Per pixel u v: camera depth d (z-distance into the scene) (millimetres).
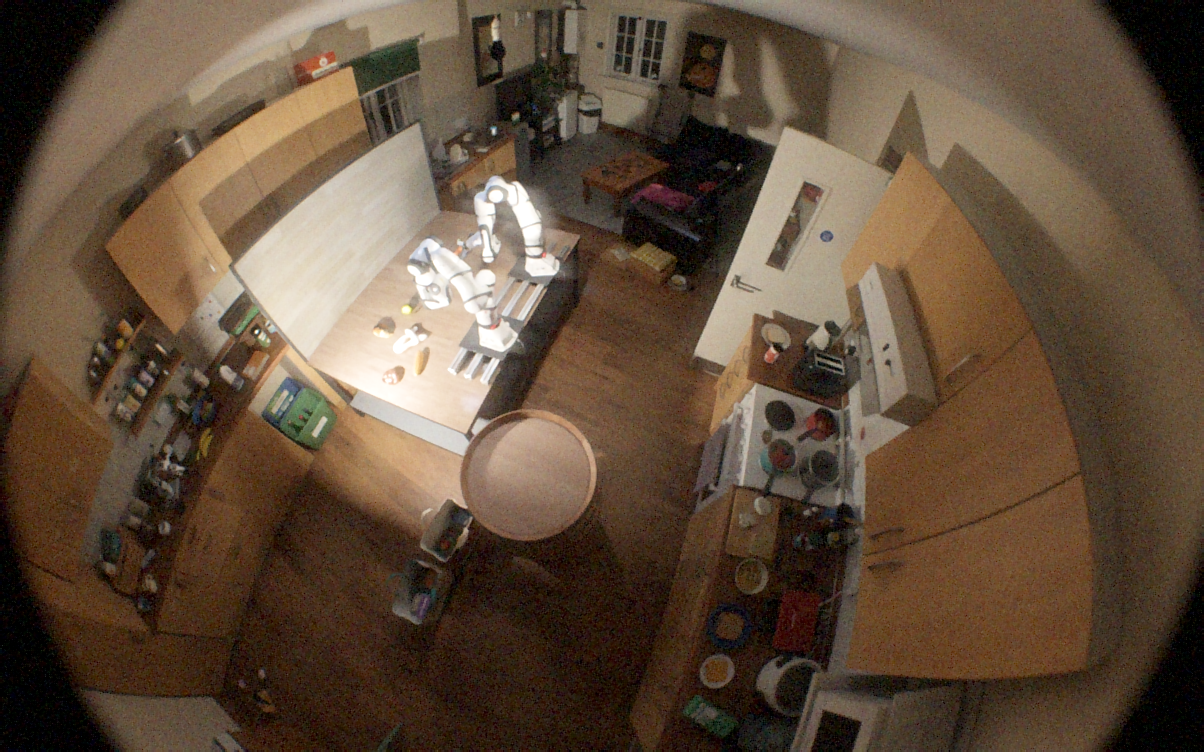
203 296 1199
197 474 1186
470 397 1799
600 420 2651
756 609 1227
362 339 1941
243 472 1517
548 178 4549
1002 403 510
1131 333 229
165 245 846
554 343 2998
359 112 1778
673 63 4089
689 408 2763
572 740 1458
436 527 1920
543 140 4711
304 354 1790
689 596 1531
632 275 3530
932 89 1095
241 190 1214
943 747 310
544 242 2519
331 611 1671
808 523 1416
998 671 250
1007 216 719
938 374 771
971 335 655
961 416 643
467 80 3153
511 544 1361
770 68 3381
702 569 1521
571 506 1415
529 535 1336
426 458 2366
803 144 1329
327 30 1274
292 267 1517
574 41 4295
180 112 660
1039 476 358
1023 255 654
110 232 526
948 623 440
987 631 331
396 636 1683
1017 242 679
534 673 1688
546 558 1614
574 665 1739
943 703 389
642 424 2659
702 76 4007
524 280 2229
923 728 363
